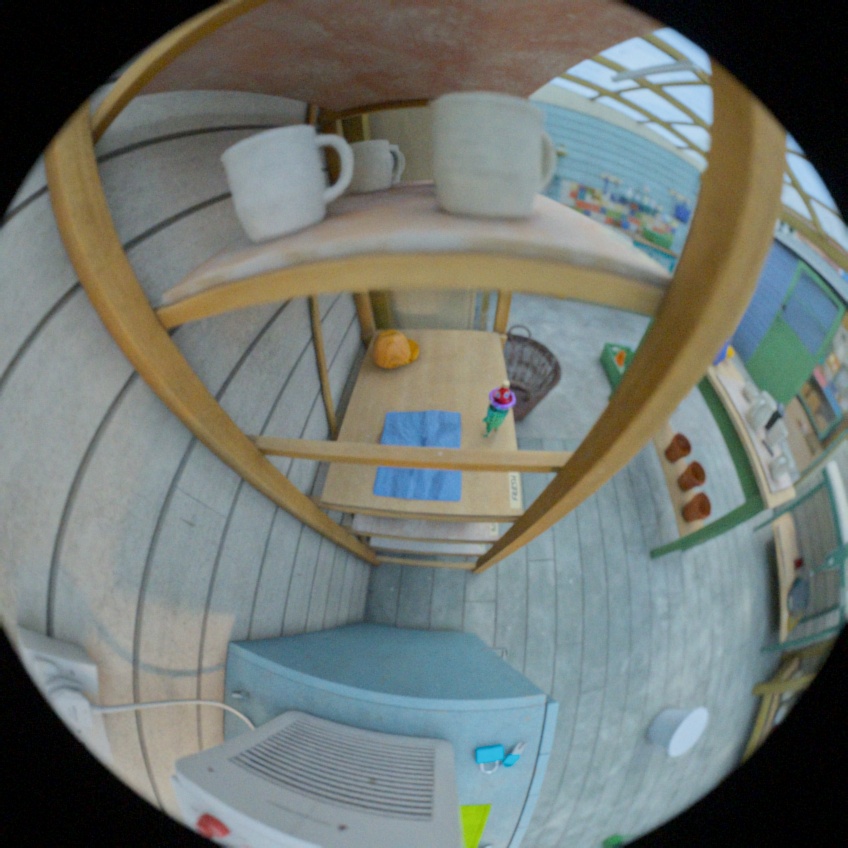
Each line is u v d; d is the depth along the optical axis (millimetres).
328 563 683
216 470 307
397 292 930
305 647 374
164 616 163
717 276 69
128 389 163
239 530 345
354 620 865
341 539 683
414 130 454
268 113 197
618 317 2329
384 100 289
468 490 540
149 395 192
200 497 271
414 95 271
